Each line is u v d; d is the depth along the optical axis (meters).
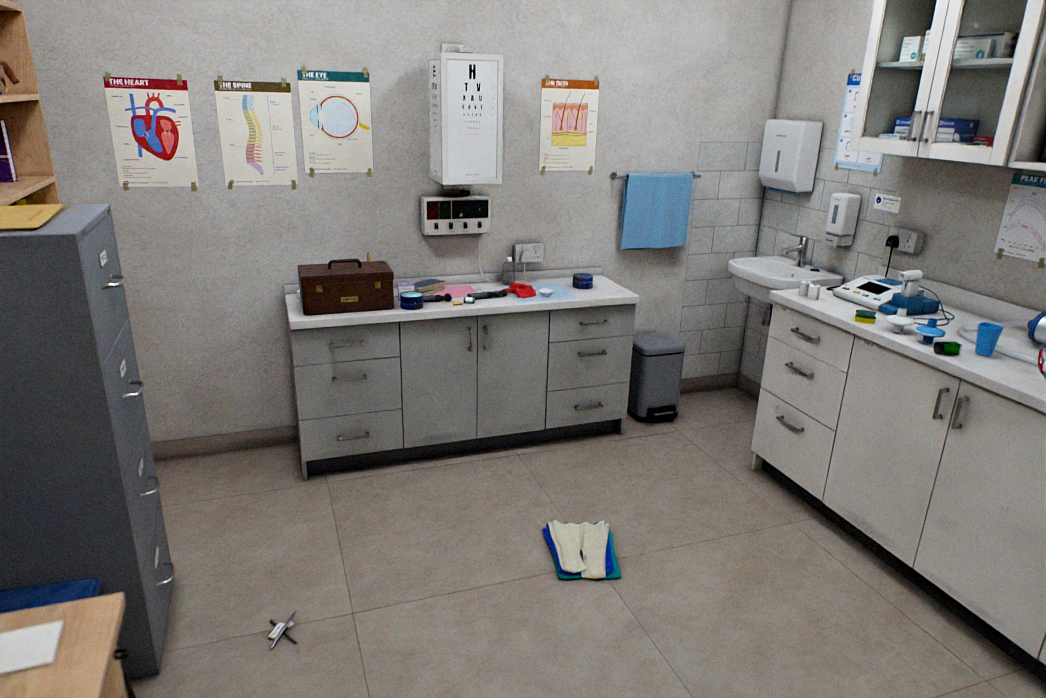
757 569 2.694
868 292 2.937
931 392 2.414
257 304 3.272
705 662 2.244
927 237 3.036
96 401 1.825
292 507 3.004
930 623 2.440
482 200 3.376
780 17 3.674
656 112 3.618
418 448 3.403
